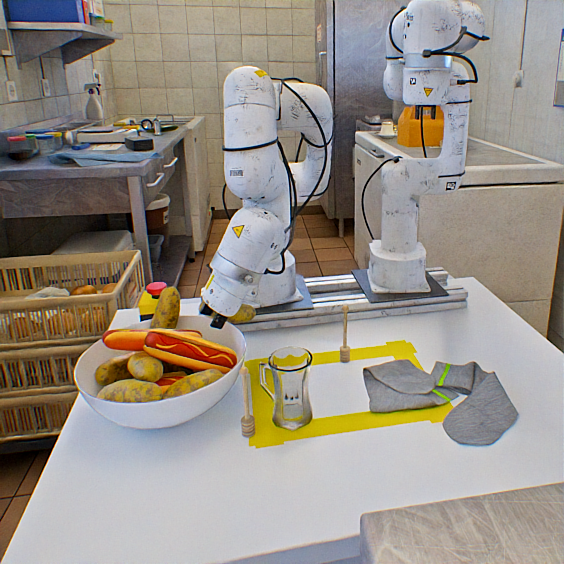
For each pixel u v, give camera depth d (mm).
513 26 2581
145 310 1032
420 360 931
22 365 1523
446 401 811
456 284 1261
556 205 2056
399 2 3479
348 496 634
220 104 4129
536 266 2121
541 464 686
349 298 1091
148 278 2017
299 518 603
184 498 631
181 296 2898
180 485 651
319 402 813
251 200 775
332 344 985
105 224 3257
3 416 1557
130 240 2324
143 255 1987
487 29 2864
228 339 873
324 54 3523
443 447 717
